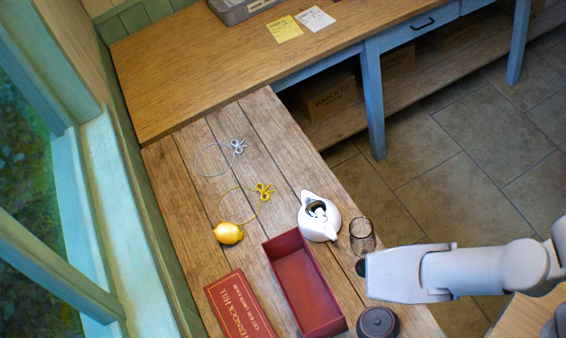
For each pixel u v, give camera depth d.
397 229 2.086
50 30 1.037
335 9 1.778
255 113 1.529
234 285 1.145
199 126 1.553
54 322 2.158
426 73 2.293
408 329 1.009
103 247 0.960
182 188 1.410
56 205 2.630
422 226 2.063
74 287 0.708
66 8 1.403
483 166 2.169
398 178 2.246
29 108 3.307
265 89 1.587
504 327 0.994
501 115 2.321
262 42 1.749
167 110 1.640
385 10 1.710
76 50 1.283
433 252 0.598
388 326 0.946
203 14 1.968
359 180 2.292
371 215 2.161
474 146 2.250
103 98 1.371
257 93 1.584
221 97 1.614
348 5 1.777
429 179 2.200
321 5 1.814
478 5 1.856
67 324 2.073
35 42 1.007
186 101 1.644
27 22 0.961
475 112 2.374
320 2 1.828
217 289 1.148
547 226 1.894
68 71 1.106
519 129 2.242
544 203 1.964
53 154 1.197
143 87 1.755
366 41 1.718
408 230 2.069
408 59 2.270
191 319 1.052
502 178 2.103
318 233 1.160
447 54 2.342
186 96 1.661
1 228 0.559
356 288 1.102
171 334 0.819
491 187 2.089
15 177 2.888
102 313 0.783
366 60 1.797
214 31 1.867
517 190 2.044
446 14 1.815
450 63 2.299
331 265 1.154
